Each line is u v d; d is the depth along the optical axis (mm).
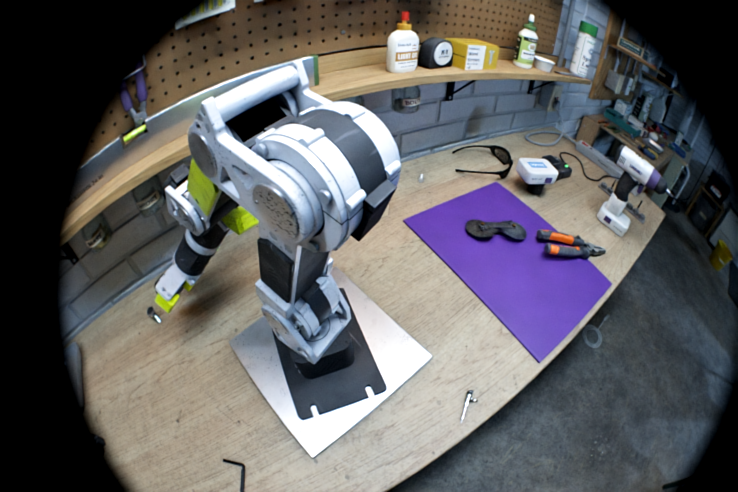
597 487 1021
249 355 434
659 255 1980
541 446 1173
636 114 1417
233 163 149
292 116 171
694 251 2107
